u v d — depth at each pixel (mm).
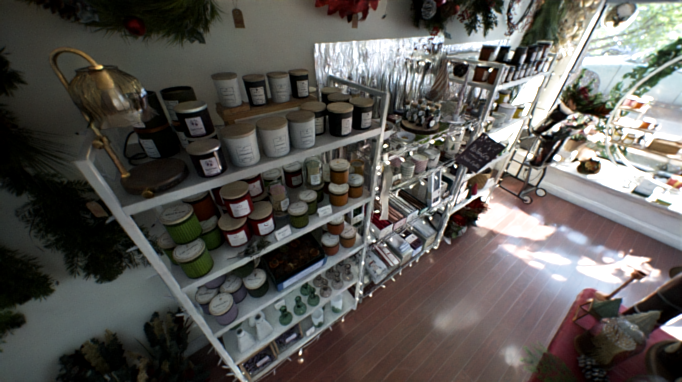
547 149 2321
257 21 846
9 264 668
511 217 2471
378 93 802
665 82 4727
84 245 749
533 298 1766
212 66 832
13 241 747
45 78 629
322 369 1407
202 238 761
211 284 907
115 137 689
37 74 618
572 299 1761
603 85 5413
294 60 988
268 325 1156
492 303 1733
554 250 2127
